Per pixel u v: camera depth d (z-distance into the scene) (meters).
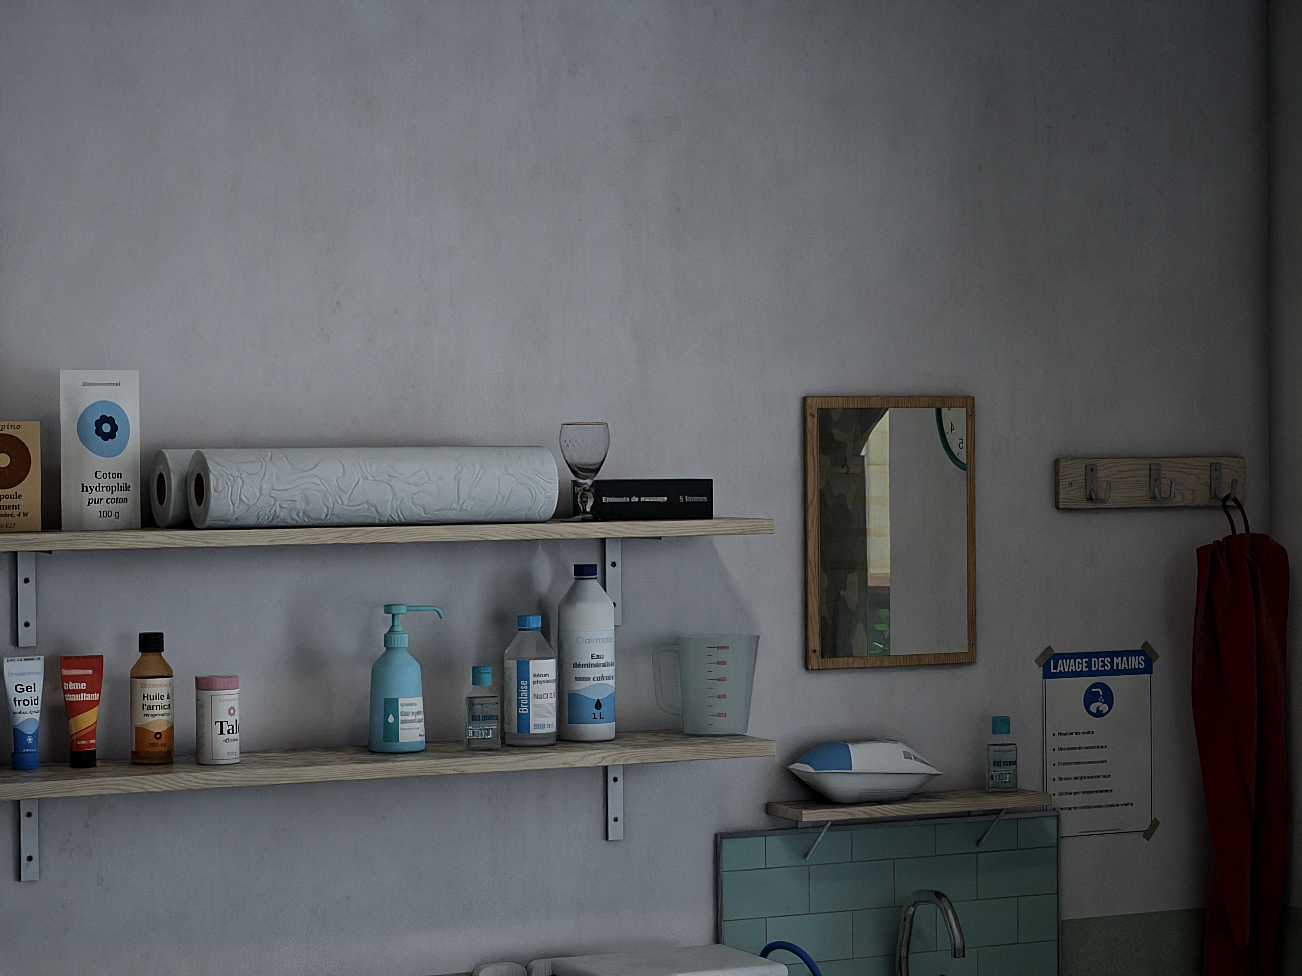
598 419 4.517
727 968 4.232
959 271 4.780
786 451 4.652
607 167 4.518
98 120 4.189
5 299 4.136
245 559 4.285
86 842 4.192
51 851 4.171
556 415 4.487
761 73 4.627
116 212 4.201
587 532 4.248
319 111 4.325
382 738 4.243
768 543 4.641
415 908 4.401
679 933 4.583
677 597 4.575
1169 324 4.951
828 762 4.578
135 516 4.114
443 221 4.408
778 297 4.643
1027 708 4.843
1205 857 4.993
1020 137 4.826
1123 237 4.911
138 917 4.225
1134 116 4.918
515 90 4.454
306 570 4.324
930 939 4.760
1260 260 5.027
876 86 4.713
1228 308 5.001
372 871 4.372
